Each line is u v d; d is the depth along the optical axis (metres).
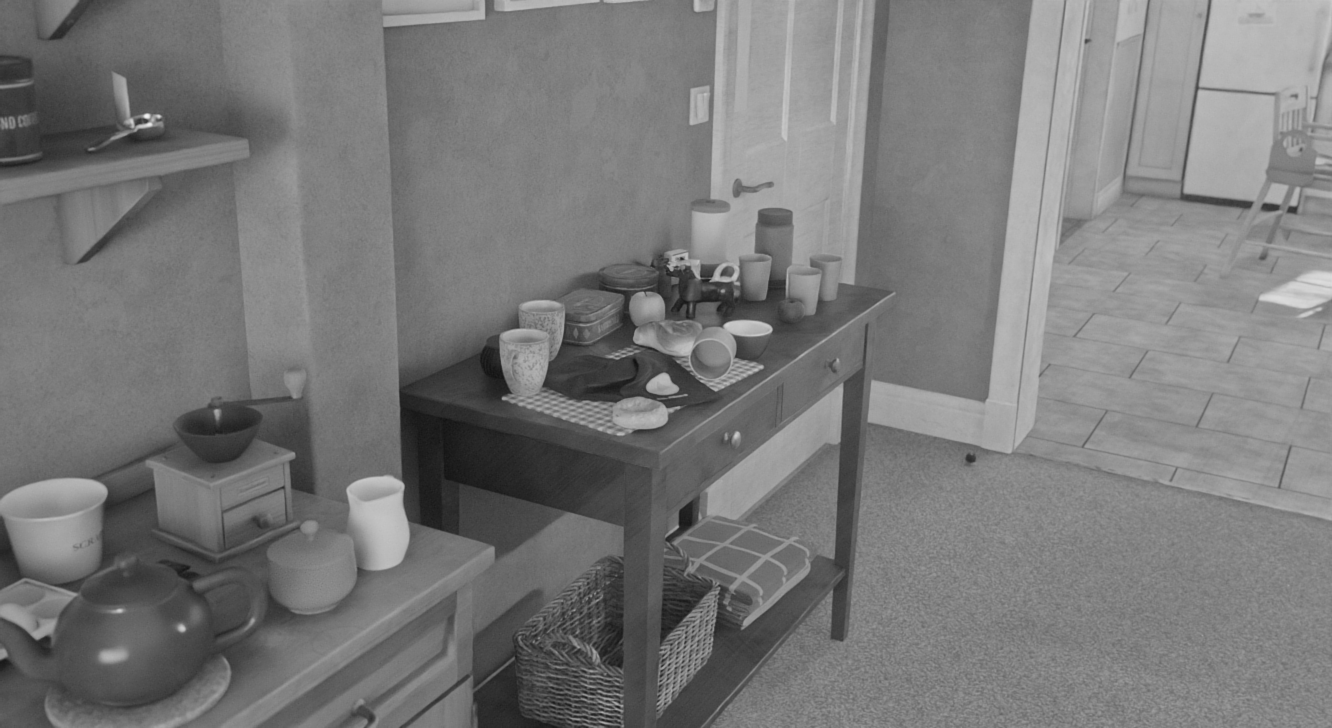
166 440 1.937
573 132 2.746
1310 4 7.789
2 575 1.643
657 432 2.191
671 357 2.543
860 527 3.873
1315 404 4.995
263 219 1.959
